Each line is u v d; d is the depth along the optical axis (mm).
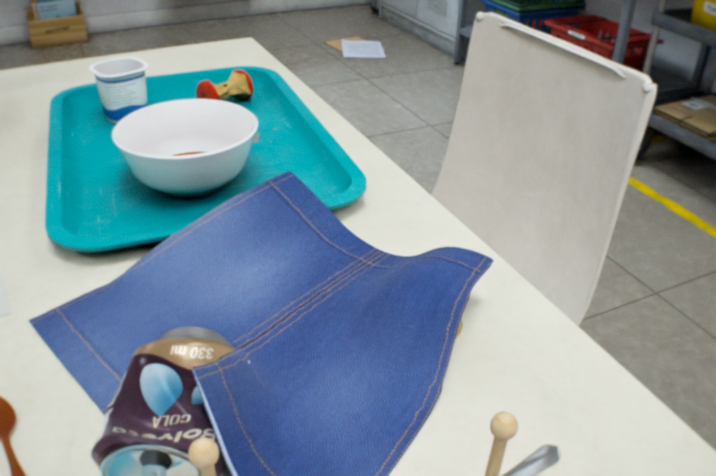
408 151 2443
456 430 409
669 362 1518
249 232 564
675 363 1515
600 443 401
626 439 403
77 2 3551
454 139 1137
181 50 1045
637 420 417
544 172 994
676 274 1821
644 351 1550
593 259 897
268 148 734
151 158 574
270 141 749
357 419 411
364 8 4249
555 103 945
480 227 1134
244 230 564
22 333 471
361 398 426
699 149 2144
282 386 433
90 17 3658
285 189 588
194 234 552
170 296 509
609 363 462
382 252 569
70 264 546
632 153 806
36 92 883
